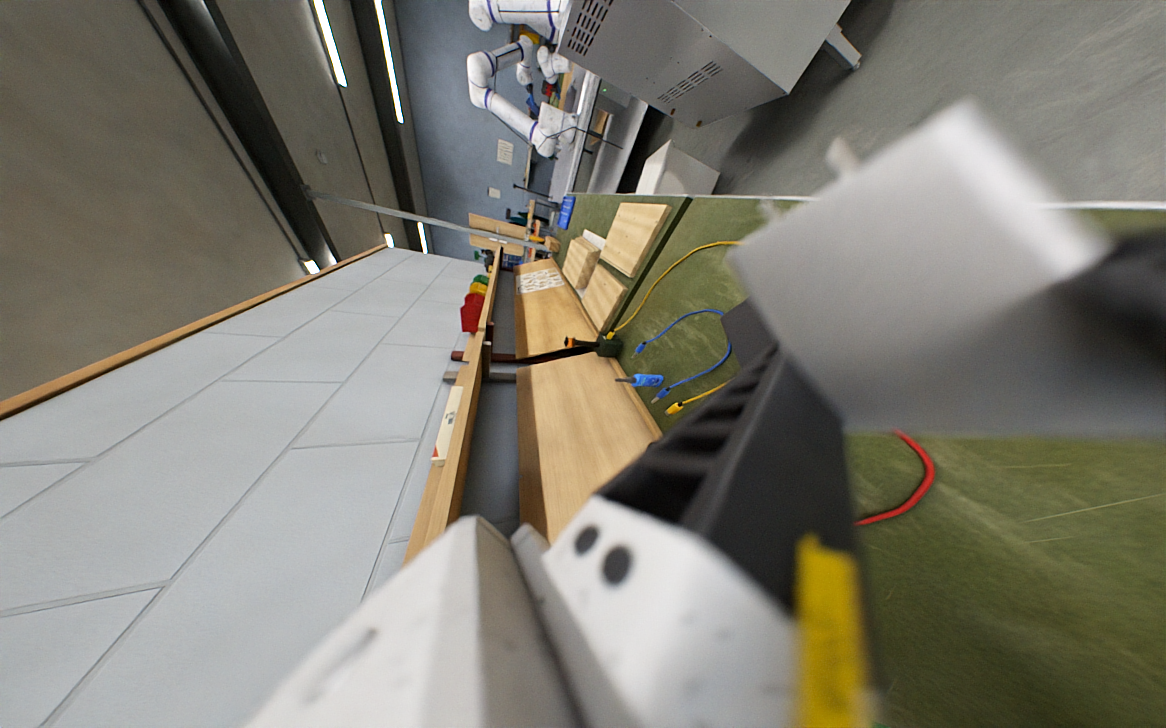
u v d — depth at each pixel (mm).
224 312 675
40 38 982
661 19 711
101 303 1186
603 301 763
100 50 1123
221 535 331
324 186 2535
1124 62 474
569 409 583
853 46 866
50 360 1064
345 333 744
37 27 974
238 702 241
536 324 972
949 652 170
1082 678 132
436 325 914
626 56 901
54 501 319
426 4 3599
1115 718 125
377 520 388
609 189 2349
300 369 591
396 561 354
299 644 277
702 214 420
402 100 4071
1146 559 122
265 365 575
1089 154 497
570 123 1774
